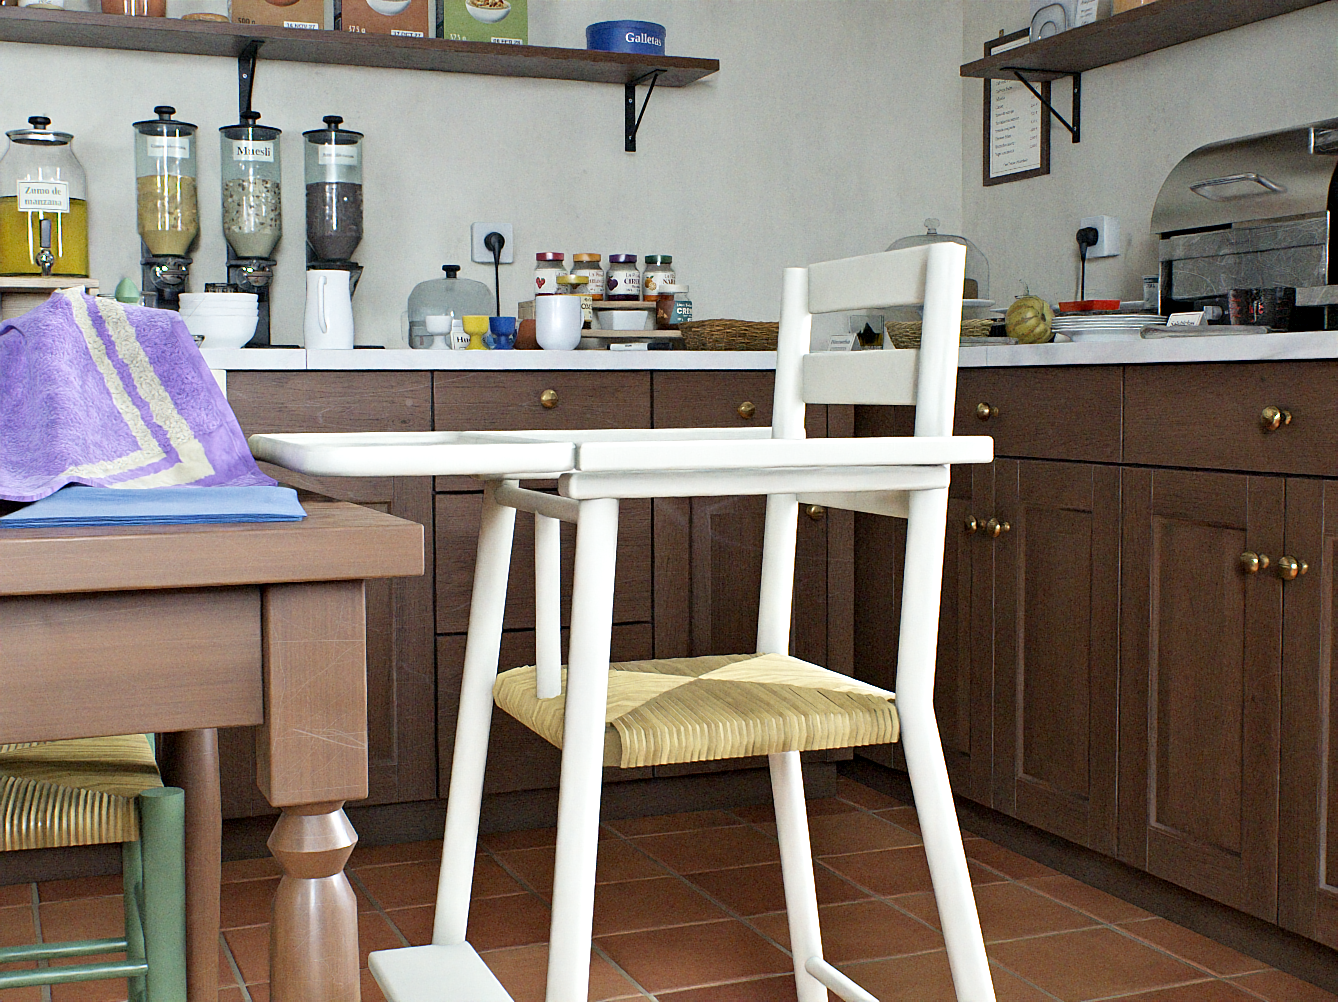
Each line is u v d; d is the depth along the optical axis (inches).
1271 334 88.92
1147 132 134.28
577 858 51.42
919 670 56.32
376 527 39.98
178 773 66.06
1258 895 92.50
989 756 116.89
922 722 56.37
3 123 127.97
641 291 148.09
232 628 40.72
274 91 135.37
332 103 137.16
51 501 44.91
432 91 140.15
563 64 137.31
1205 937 100.67
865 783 139.11
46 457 48.80
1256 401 91.56
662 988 92.51
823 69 153.60
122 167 131.35
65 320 51.73
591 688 51.74
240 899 109.03
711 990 92.23
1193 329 98.10
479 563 63.73
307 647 40.67
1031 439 111.18
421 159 140.11
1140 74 134.88
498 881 112.65
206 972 66.99
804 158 153.41
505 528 63.52
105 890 111.15
